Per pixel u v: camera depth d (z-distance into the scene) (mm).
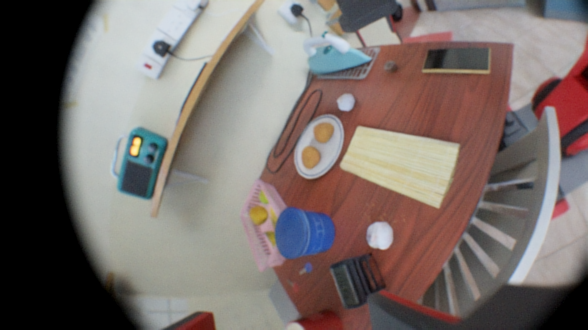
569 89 199
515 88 750
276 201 491
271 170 645
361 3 247
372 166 362
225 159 599
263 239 486
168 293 466
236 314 620
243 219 532
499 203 255
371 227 281
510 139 578
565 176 378
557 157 122
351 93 517
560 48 566
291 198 502
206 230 591
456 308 532
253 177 699
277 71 646
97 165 268
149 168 330
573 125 200
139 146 304
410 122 353
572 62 504
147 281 395
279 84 668
